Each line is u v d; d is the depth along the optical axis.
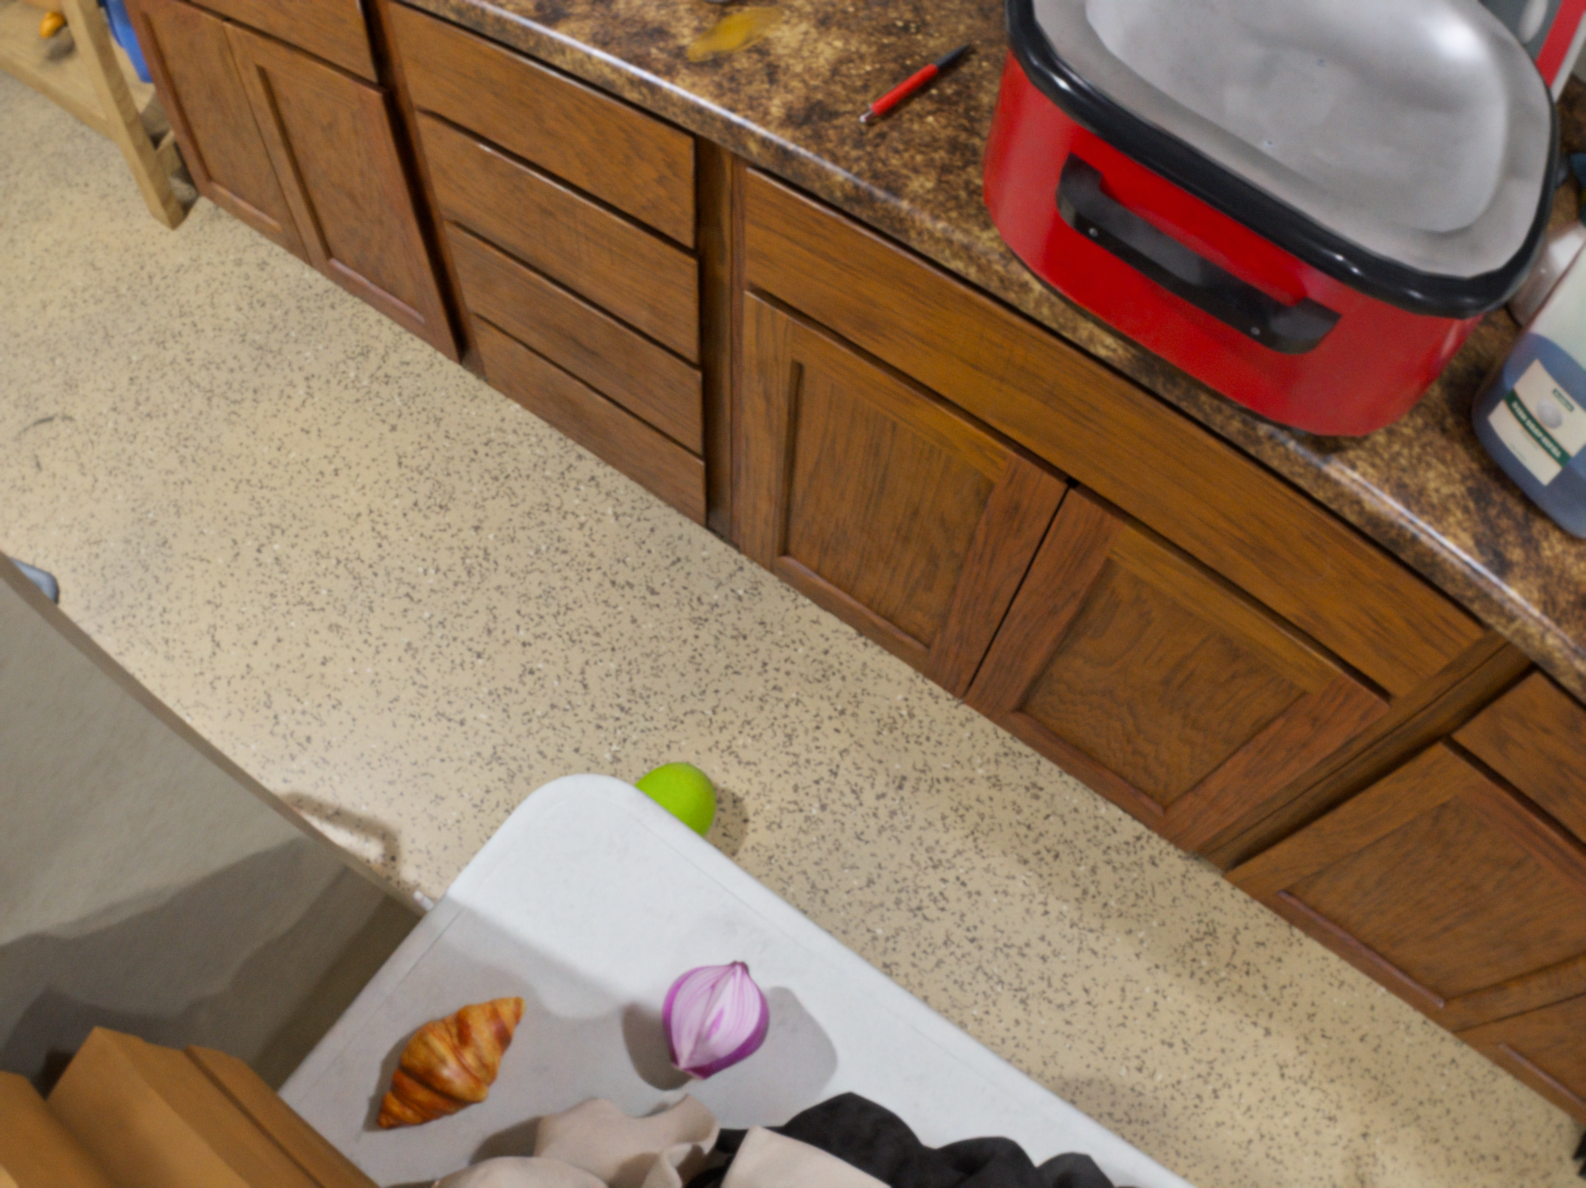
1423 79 0.774
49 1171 0.438
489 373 1.675
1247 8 0.802
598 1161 0.657
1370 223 0.603
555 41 0.945
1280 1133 1.421
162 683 1.648
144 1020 0.714
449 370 1.884
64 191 2.083
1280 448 0.798
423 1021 0.782
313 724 1.632
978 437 1.060
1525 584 0.747
